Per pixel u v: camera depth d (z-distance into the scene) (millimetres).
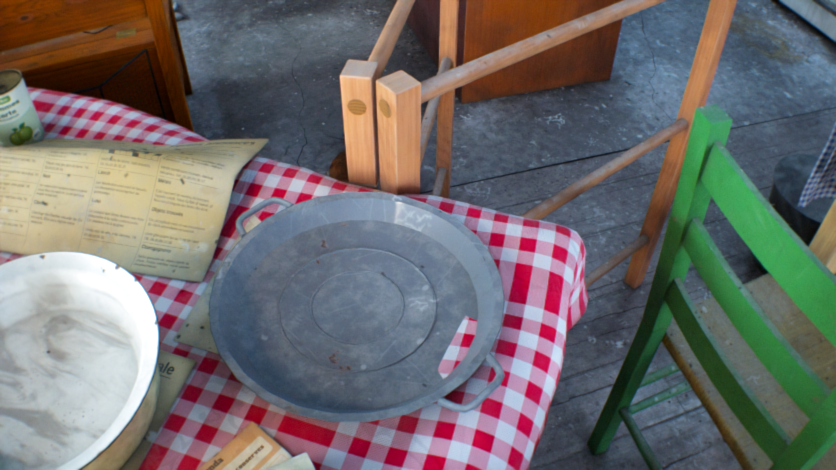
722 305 813
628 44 2630
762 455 908
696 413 1454
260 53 2559
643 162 2092
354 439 613
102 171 800
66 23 1686
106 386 620
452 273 755
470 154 2112
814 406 684
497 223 797
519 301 721
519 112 2275
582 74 2378
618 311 1672
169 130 947
